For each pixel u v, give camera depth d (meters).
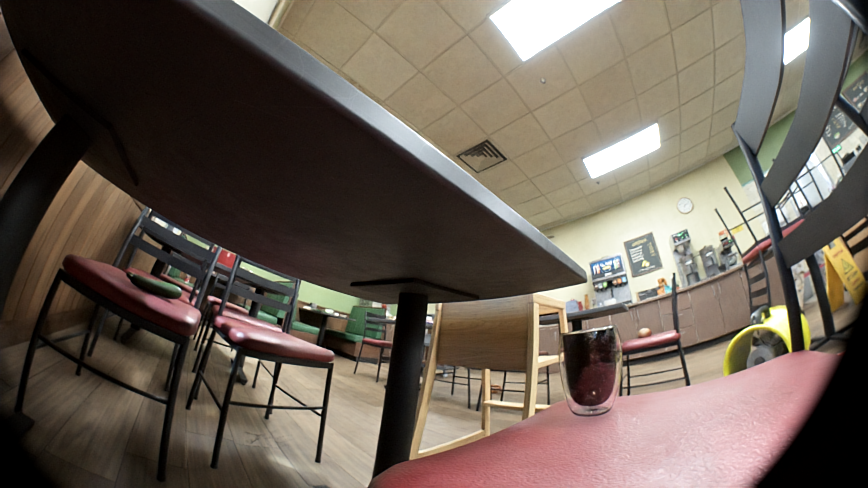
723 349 0.879
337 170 0.203
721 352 0.843
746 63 0.132
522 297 0.650
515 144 3.069
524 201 4.073
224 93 0.150
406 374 0.430
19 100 0.151
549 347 2.905
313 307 4.247
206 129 0.185
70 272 0.253
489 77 2.401
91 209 0.573
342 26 2.171
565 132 2.785
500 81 2.414
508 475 0.083
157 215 0.885
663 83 1.927
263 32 0.132
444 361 0.698
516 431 0.165
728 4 0.994
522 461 0.099
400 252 0.345
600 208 4.008
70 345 0.322
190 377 0.796
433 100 2.731
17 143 0.168
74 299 0.476
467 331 0.714
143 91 0.154
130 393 0.368
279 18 2.031
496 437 0.158
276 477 0.341
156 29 0.109
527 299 0.622
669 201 2.967
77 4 0.081
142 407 0.344
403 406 0.382
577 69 2.122
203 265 0.968
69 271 0.251
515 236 0.264
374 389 1.790
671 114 2.179
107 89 0.155
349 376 2.172
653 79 1.938
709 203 2.324
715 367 0.652
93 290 0.286
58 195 0.356
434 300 0.622
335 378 1.947
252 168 0.222
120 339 0.695
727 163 2.217
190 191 0.310
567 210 4.167
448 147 3.282
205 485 0.189
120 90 0.155
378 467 0.290
